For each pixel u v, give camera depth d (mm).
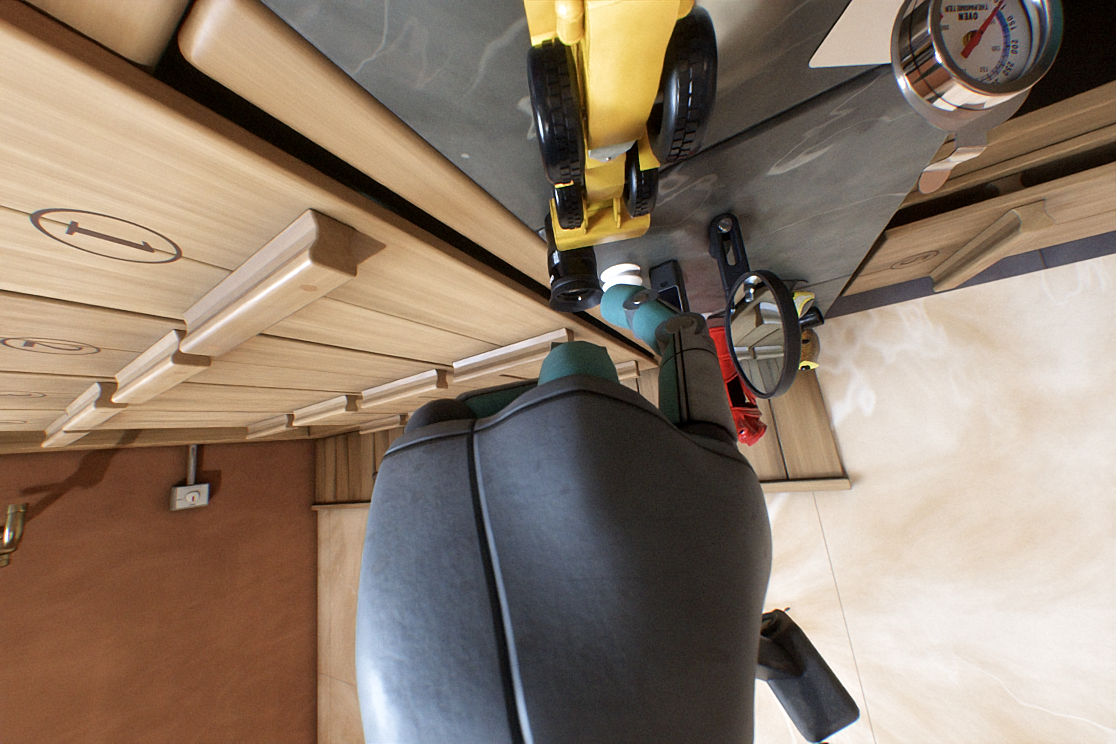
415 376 598
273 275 208
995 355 598
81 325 288
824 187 257
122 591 1087
